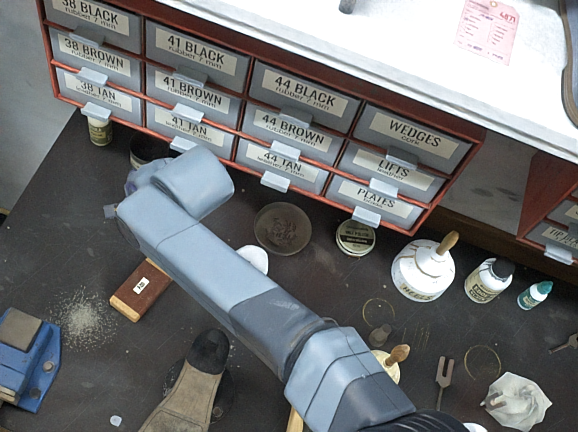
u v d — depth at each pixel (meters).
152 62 0.973
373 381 0.614
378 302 1.337
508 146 1.173
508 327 1.358
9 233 1.275
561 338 1.366
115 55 0.990
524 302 1.364
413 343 1.309
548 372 1.327
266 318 0.661
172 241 0.751
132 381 1.188
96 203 1.335
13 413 1.128
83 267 1.270
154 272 1.261
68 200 1.327
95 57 1.011
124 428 1.149
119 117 1.130
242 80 0.944
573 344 1.354
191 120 1.023
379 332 1.254
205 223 1.354
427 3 0.725
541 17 0.746
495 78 0.690
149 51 0.958
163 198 0.800
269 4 0.685
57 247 1.279
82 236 1.298
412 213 1.079
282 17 0.680
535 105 0.683
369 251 1.369
